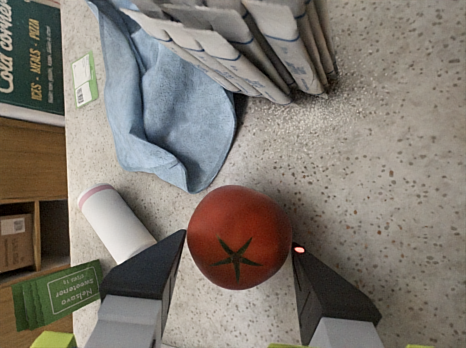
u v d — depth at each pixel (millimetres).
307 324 121
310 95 171
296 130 174
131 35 246
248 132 191
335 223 161
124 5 236
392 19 150
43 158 1321
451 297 134
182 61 198
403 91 146
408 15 146
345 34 161
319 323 109
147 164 203
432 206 139
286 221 145
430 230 139
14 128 1223
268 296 180
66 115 297
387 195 149
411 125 144
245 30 89
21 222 1261
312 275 130
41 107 1265
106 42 230
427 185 140
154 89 192
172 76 195
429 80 141
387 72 150
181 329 215
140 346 91
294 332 171
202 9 85
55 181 1361
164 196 226
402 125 146
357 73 158
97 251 266
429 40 141
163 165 195
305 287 130
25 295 206
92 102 276
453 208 135
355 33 159
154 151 194
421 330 140
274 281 179
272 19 83
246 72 110
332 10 165
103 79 268
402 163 146
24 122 1245
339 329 104
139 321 98
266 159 184
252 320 186
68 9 300
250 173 189
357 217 156
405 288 144
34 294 208
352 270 156
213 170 201
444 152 137
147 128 203
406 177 145
